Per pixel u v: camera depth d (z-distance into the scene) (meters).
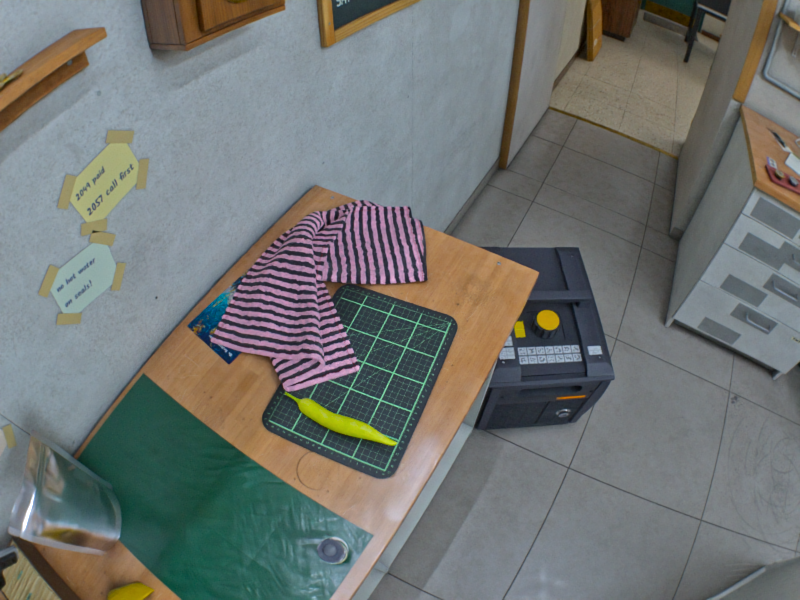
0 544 0.442
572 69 3.292
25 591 0.378
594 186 2.344
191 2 0.419
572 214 2.201
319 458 0.628
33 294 0.467
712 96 1.845
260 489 0.593
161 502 0.567
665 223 2.180
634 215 2.210
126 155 0.537
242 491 0.590
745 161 1.275
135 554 0.508
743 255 1.304
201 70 0.588
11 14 0.274
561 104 2.895
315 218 0.858
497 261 0.853
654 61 3.625
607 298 1.883
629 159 2.521
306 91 0.834
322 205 0.950
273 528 0.558
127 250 0.609
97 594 0.454
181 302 0.768
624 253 2.044
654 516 1.296
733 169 1.415
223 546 0.535
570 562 1.230
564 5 2.197
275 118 0.793
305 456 0.629
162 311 0.730
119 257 0.599
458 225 2.146
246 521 0.562
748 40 1.237
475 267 0.844
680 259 1.934
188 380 0.700
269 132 0.797
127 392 0.680
